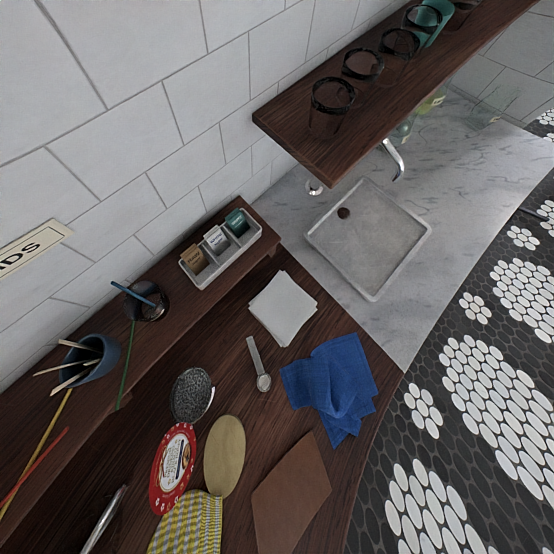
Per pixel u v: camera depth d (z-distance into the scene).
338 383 0.747
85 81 0.353
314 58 0.696
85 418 0.648
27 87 0.317
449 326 1.682
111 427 0.741
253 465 0.714
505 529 1.433
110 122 0.412
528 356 1.658
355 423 0.744
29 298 0.535
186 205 0.710
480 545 1.410
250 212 0.864
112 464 0.722
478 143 1.167
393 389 0.779
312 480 0.703
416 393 1.541
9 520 0.617
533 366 1.643
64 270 0.547
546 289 1.813
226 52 0.483
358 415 0.744
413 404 1.523
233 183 0.817
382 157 1.124
